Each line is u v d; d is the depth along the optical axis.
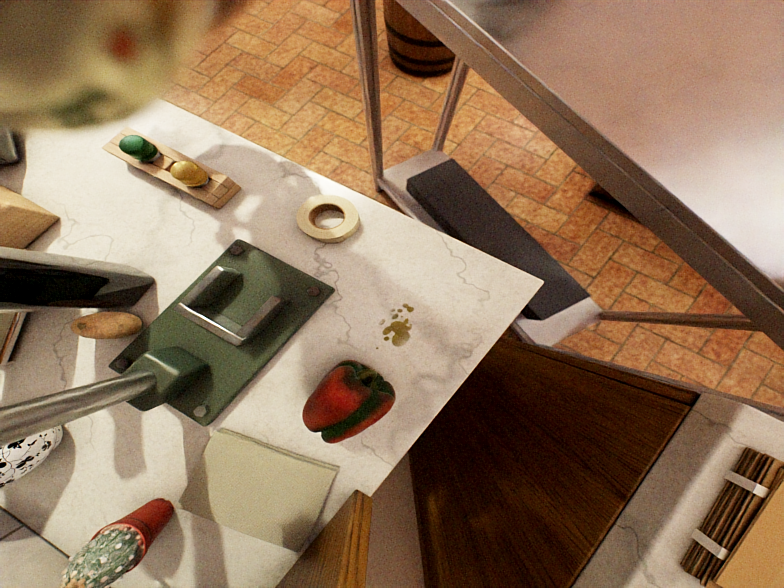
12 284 0.190
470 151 1.305
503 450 0.478
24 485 0.265
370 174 1.299
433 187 1.006
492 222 0.975
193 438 0.269
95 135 0.335
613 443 0.335
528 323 1.005
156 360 0.232
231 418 0.271
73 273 0.221
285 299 0.262
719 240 0.274
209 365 0.268
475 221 0.978
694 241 0.296
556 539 0.310
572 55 0.314
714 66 0.307
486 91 1.366
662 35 0.316
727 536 0.228
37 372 0.284
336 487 0.257
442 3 0.342
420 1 0.368
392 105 1.363
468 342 0.279
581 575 0.269
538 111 0.339
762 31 0.314
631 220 1.221
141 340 0.274
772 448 0.254
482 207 0.987
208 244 0.305
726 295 0.308
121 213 0.315
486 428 0.563
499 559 0.346
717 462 0.253
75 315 0.295
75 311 0.295
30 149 0.334
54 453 0.270
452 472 0.549
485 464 0.489
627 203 0.328
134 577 0.248
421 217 1.092
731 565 0.218
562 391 0.466
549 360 0.556
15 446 0.230
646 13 0.322
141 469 0.265
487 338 0.279
